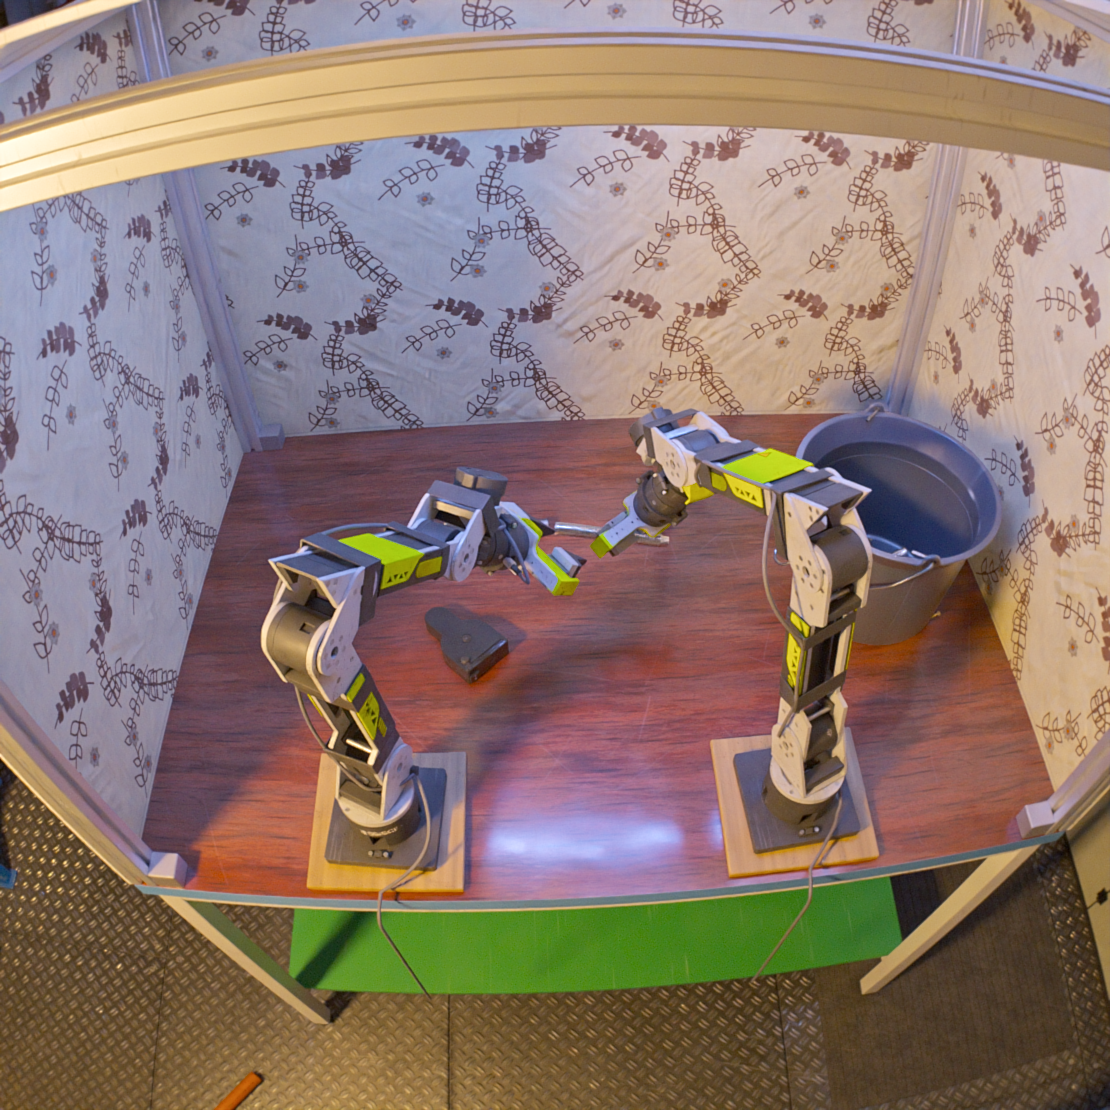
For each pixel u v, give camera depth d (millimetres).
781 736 969
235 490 1528
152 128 341
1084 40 765
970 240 1209
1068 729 1007
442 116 342
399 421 1610
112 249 1031
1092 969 1598
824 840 1009
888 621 1178
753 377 1550
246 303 1403
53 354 895
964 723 1126
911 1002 1631
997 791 1045
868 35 1063
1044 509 1075
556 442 1575
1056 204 936
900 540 1354
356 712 838
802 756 945
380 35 1075
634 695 1198
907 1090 1482
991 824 1012
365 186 1259
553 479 1507
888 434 1255
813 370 1537
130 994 1702
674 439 994
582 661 1243
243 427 1560
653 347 1501
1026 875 1806
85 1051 1582
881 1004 1639
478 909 1022
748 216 1310
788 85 338
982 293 1198
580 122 346
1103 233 841
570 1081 1586
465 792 1096
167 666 1208
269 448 1597
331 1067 1610
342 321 1443
